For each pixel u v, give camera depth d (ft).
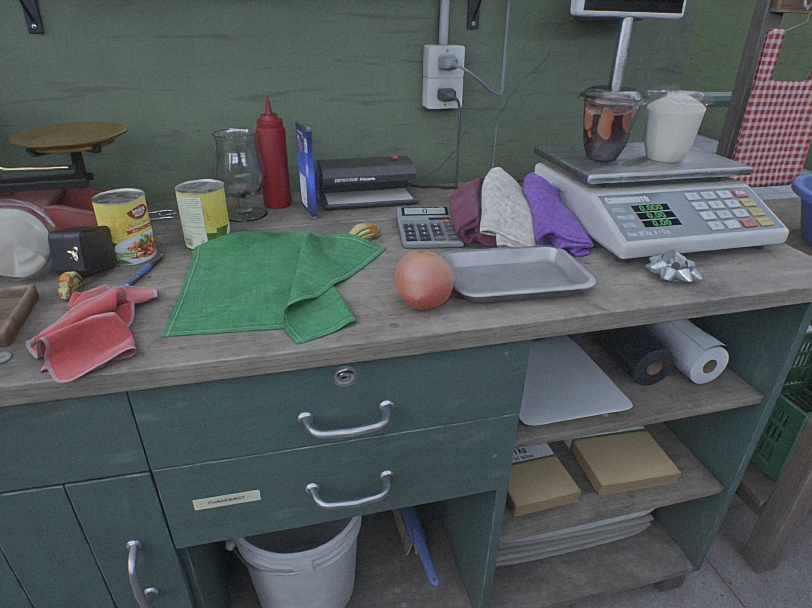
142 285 2.599
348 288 2.595
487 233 2.941
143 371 2.022
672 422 4.125
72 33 3.111
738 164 3.229
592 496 3.582
